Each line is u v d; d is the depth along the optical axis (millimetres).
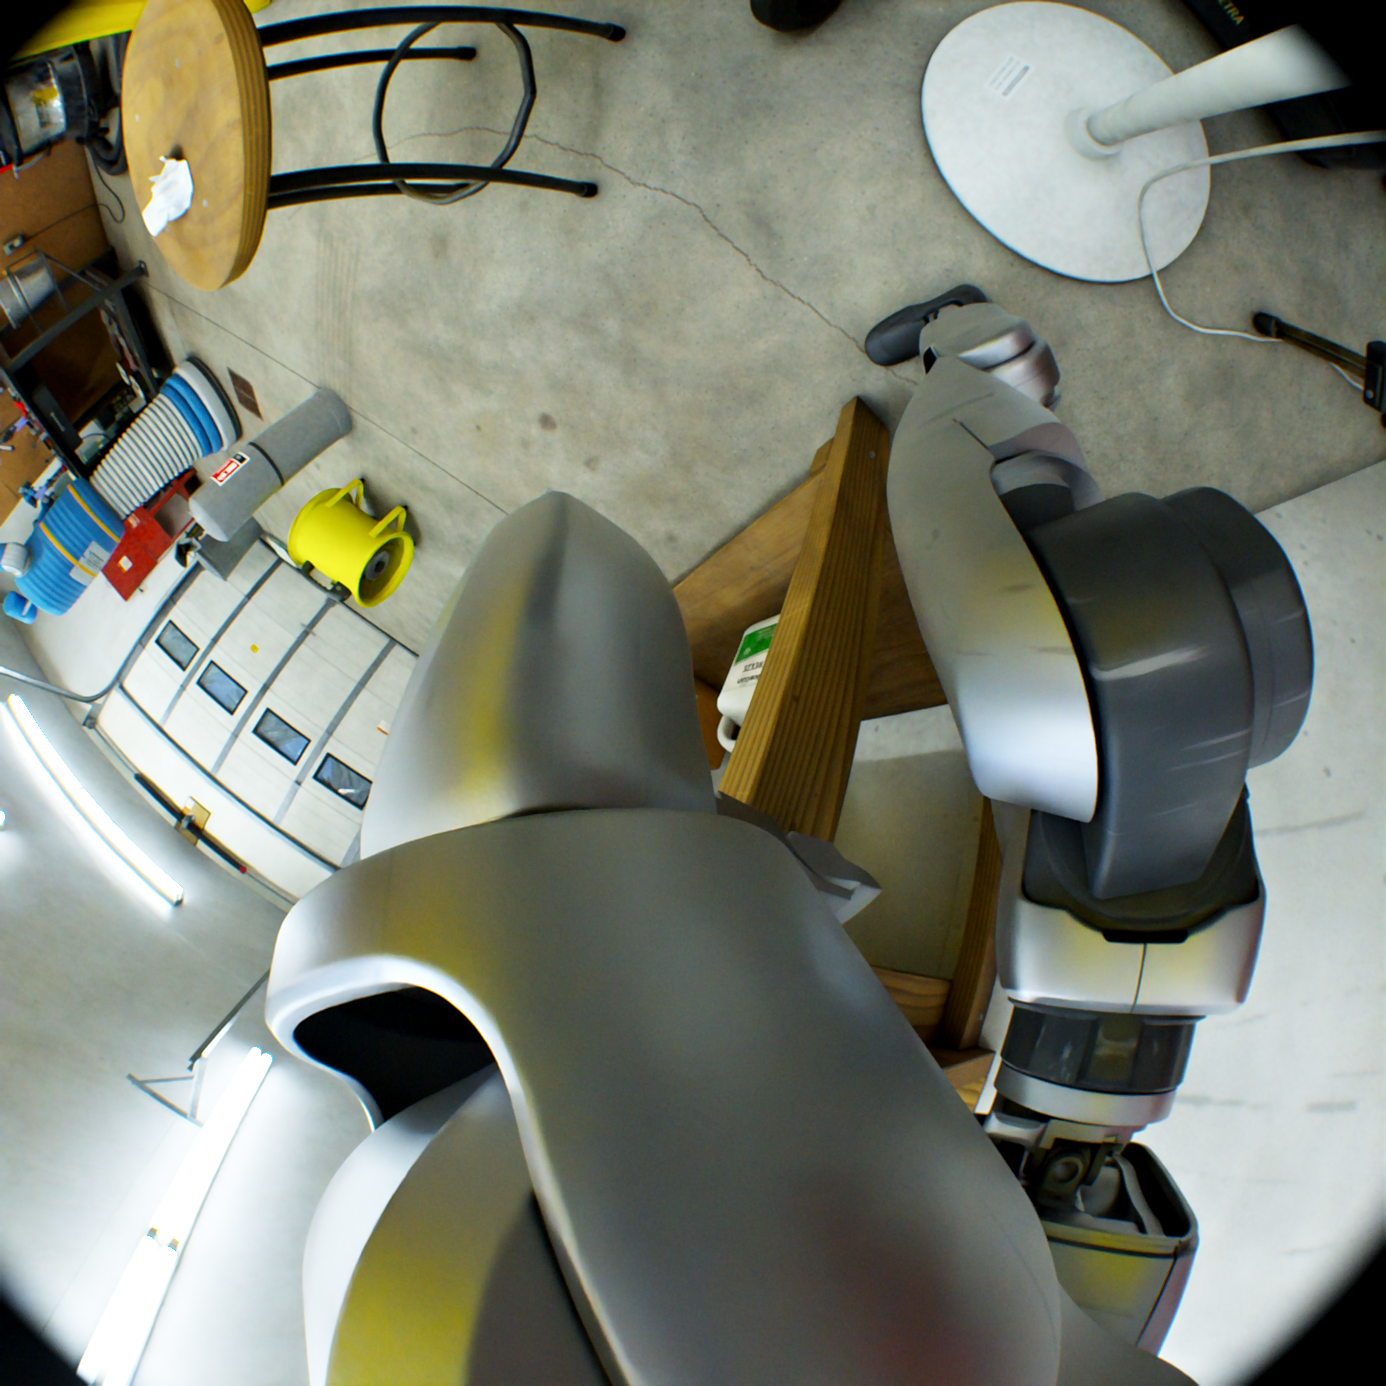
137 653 1802
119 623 1707
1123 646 57
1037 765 78
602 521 72
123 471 682
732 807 79
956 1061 263
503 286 540
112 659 1634
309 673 2789
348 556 1194
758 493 793
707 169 299
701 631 896
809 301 439
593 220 404
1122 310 202
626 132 259
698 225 383
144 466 778
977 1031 336
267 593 2661
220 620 2366
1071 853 98
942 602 102
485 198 373
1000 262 261
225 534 748
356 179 136
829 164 246
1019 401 122
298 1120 684
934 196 229
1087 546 68
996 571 87
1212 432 215
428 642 68
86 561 627
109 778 1368
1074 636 69
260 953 1561
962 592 95
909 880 609
